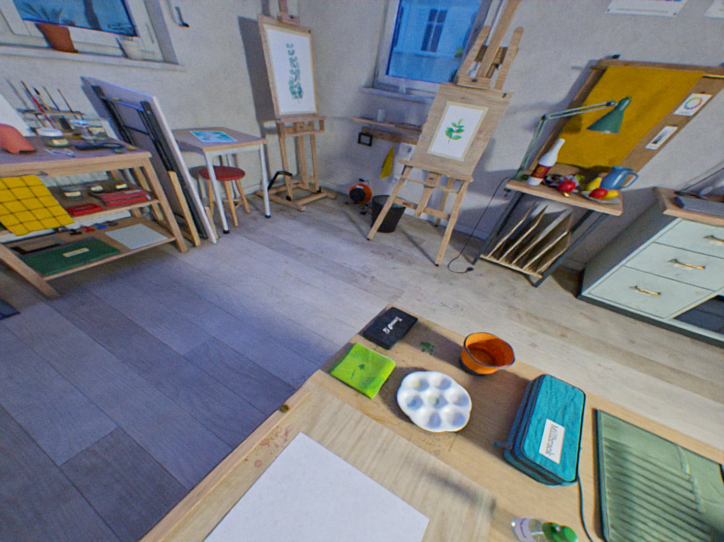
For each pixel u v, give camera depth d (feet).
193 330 4.695
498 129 6.698
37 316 4.585
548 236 6.940
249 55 7.015
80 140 4.729
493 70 5.046
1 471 3.050
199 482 1.293
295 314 5.246
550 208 7.150
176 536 1.098
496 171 7.257
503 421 1.682
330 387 1.735
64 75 4.983
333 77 7.903
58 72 4.920
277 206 8.744
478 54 4.977
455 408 1.663
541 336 5.504
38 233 5.781
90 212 4.648
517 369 2.000
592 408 1.822
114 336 4.436
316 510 1.192
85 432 3.375
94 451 3.239
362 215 8.895
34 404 3.566
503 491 1.400
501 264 7.493
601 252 7.010
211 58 6.440
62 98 5.090
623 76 5.106
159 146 4.988
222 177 6.543
